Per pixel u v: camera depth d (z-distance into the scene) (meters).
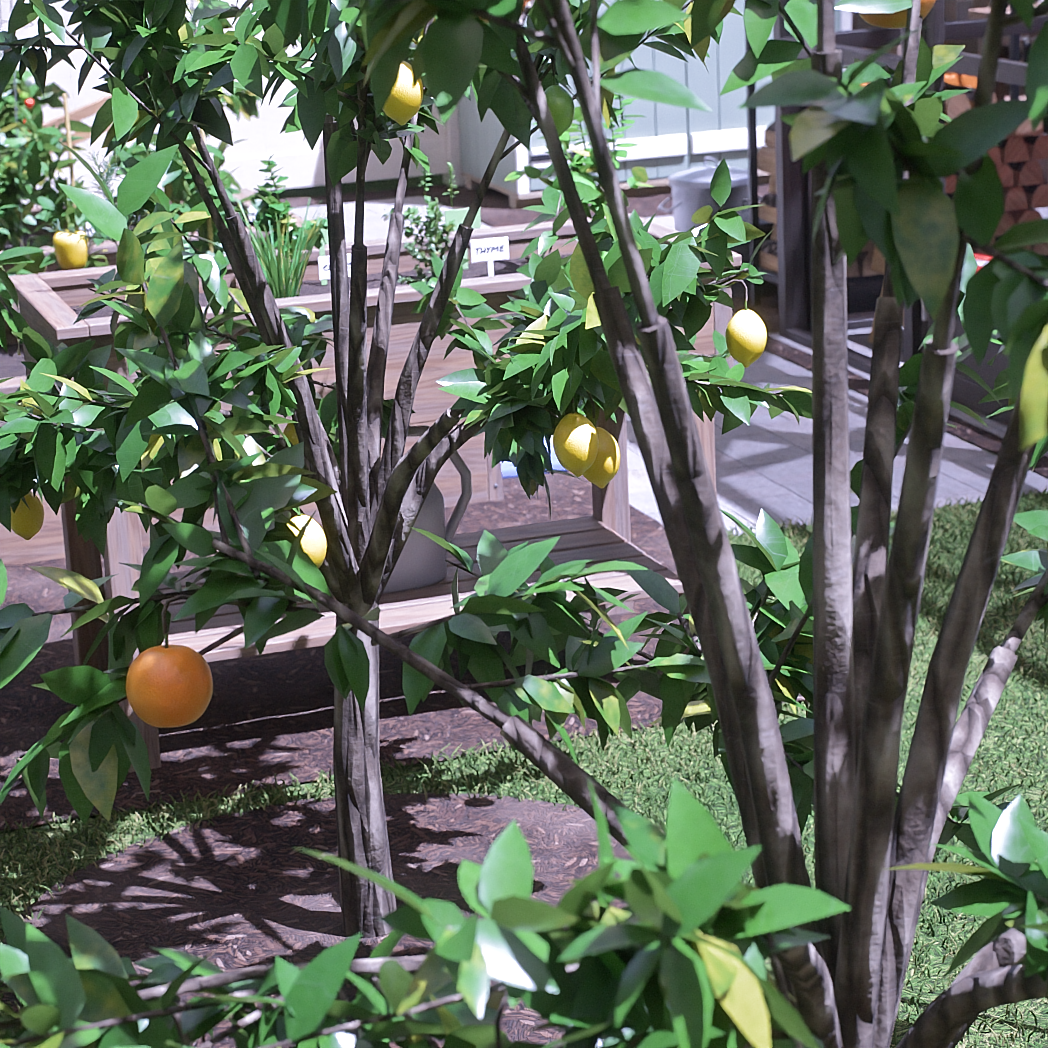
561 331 3.159
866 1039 2.109
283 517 2.475
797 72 1.679
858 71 1.664
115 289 2.607
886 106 1.735
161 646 2.343
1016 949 2.138
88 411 3.559
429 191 11.136
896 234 1.710
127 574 4.666
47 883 4.256
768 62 2.192
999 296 1.659
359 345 3.676
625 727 2.362
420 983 1.522
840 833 2.092
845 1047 2.112
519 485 6.518
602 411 5.379
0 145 6.597
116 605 2.406
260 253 4.809
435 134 11.225
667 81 1.801
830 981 2.006
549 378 3.368
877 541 2.176
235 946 4.014
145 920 4.123
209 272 4.213
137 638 2.433
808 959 1.907
